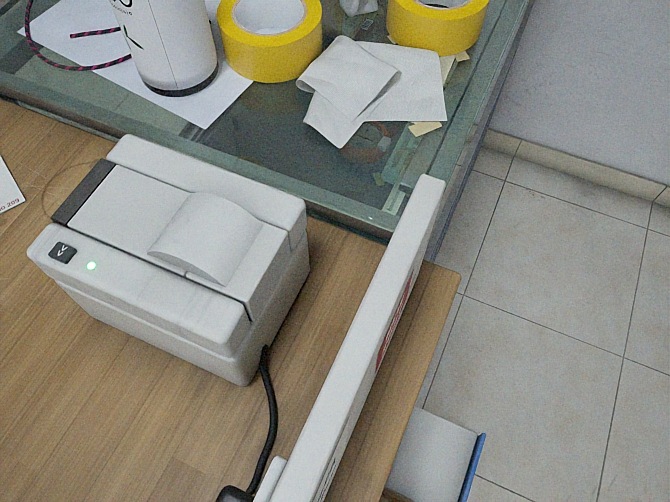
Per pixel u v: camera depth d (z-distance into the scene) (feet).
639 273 5.076
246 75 1.969
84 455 1.415
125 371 1.528
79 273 1.227
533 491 4.129
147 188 1.345
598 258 5.155
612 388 4.528
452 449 2.323
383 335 1.139
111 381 1.514
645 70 4.424
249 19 2.049
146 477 1.388
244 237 1.247
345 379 1.018
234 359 1.278
